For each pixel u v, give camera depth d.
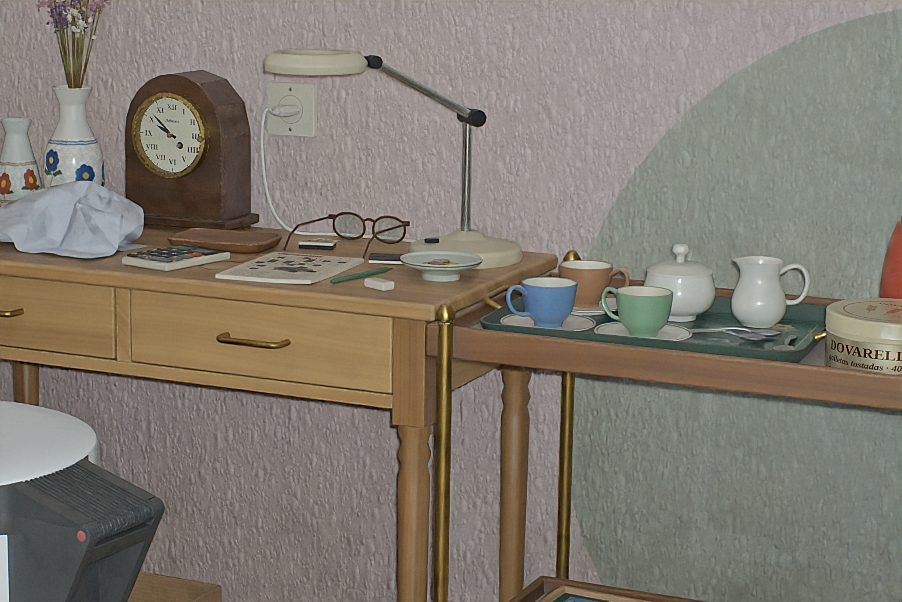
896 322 2.182
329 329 2.573
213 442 3.184
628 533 2.918
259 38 3.028
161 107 2.971
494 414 2.974
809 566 2.814
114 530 1.809
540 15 2.839
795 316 2.526
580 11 2.814
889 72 2.653
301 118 3.011
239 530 3.192
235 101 2.994
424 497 2.574
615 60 2.805
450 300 2.528
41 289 2.746
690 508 2.872
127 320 2.700
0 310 2.746
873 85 2.665
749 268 2.449
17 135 3.113
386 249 2.877
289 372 2.608
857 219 2.704
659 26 2.771
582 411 2.916
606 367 2.277
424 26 2.915
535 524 2.977
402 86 2.945
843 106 2.686
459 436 3.004
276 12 3.009
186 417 3.197
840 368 2.172
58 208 2.841
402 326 2.530
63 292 2.732
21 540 1.822
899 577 2.764
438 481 2.370
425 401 2.539
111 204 2.853
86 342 2.730
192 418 3.193
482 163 2.914
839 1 2.664
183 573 3.250
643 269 2.840
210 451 3.189
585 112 2.836
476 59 2.890
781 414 2.793
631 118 2.810
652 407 2.870
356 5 2.953
